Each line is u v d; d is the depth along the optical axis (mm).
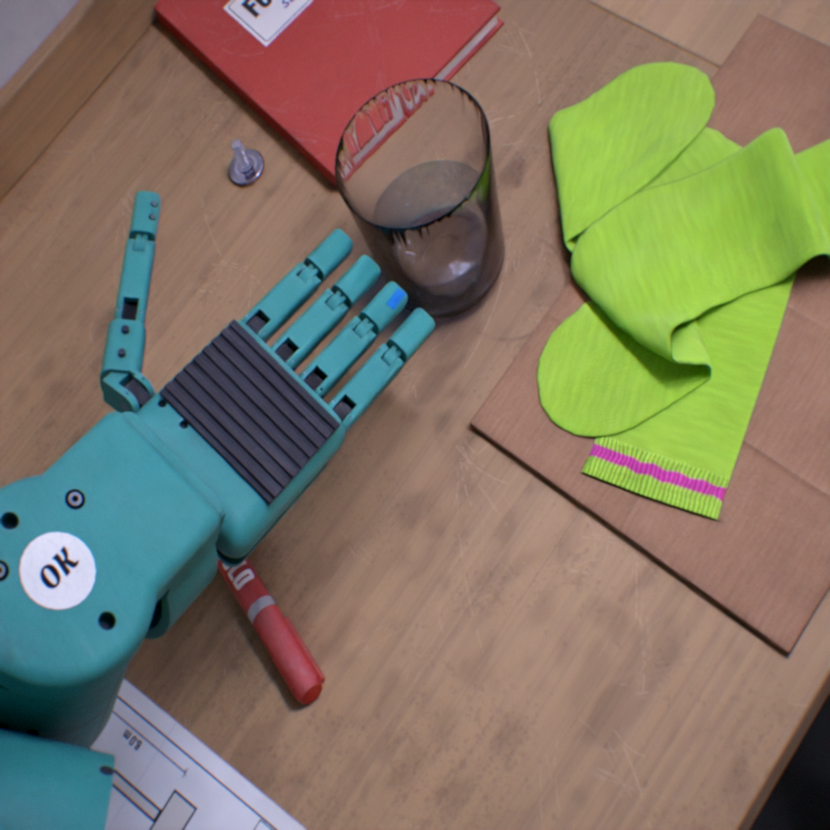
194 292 873
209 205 901
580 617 721
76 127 959
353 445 797
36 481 571
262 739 732
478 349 806
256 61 927
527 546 745
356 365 821
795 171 772
